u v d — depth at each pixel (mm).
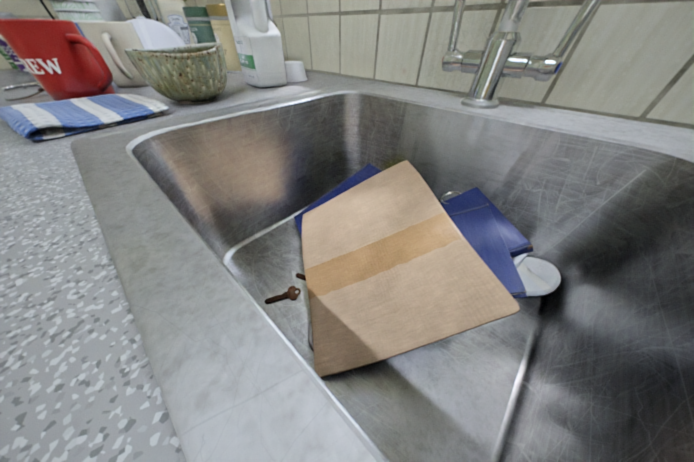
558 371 207
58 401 71
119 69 400
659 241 198
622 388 145
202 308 92
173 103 353
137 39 422
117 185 164
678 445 105
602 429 140
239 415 66
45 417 68
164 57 285
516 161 299
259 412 67
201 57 304
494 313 195
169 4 603
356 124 447
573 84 309
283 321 296
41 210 145
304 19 549
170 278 103
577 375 184
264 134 345
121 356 81
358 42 486
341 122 444
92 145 219
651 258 194
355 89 422
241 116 310
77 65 317
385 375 250
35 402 71
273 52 410
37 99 372
